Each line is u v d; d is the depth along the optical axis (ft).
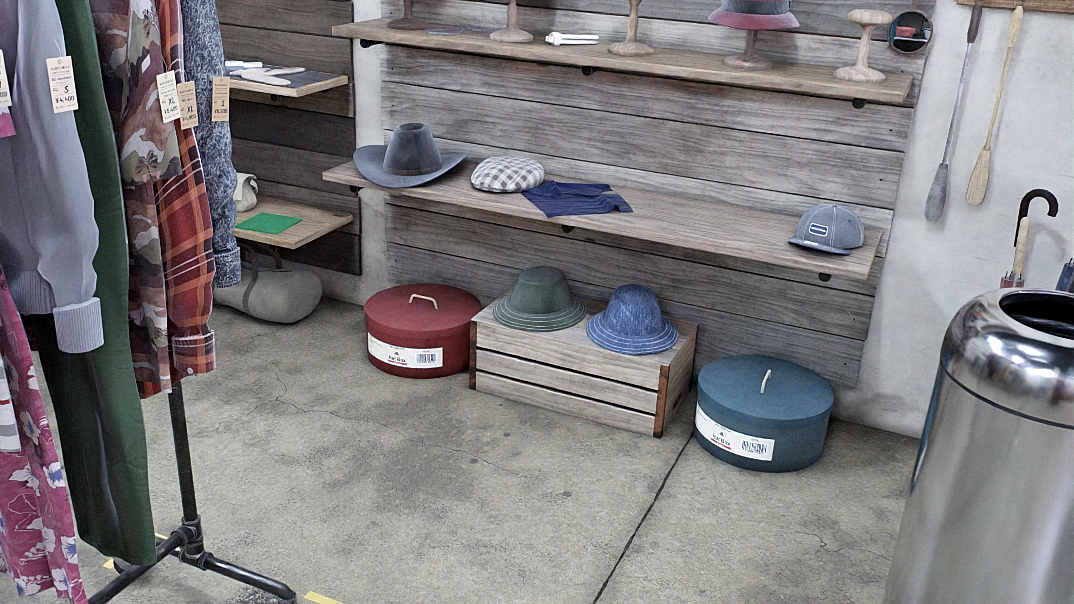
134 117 4.259
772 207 8.920
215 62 4.565
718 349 9.663
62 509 4.348
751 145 8.789
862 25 7.556
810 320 9.150
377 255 11.120
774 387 8.816
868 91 7.345
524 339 9.209
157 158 4.309
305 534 7.457
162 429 8.760
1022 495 5.201
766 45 8.425
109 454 4.833
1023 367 5.019
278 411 9.140
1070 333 5.902
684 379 9.453
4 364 4.272
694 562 7.349
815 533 7.749
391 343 9.748
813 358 9.277
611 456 8.668
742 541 7.612
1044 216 8.049
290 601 6.188
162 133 4.249
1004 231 8.220
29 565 4.663
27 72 3.728
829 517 7.957
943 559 5.637
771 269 9.138
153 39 4.084
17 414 4.278
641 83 9.008
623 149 9.321
